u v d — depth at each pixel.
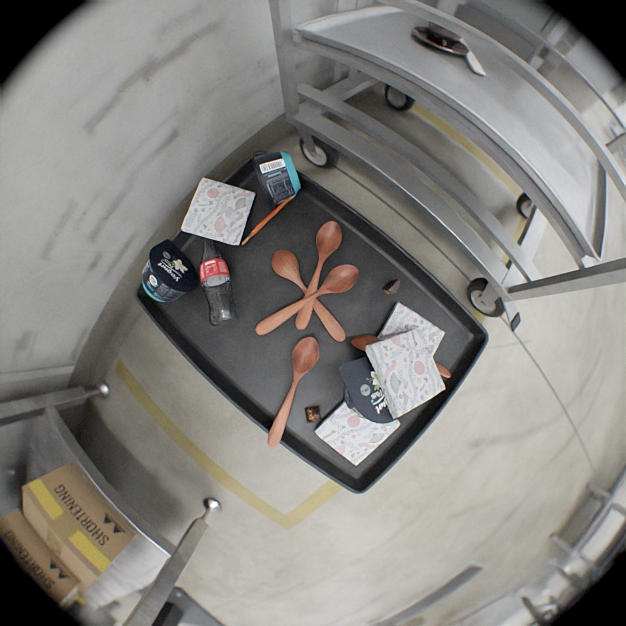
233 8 0.161
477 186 0.595
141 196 0.367
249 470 0.545
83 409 0.547
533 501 0.513
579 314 0.563
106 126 0.201
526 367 0.555
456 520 0.522
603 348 0.551
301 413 0.383
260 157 0.313
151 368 0.565
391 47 0.230
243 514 0.534
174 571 0.257
